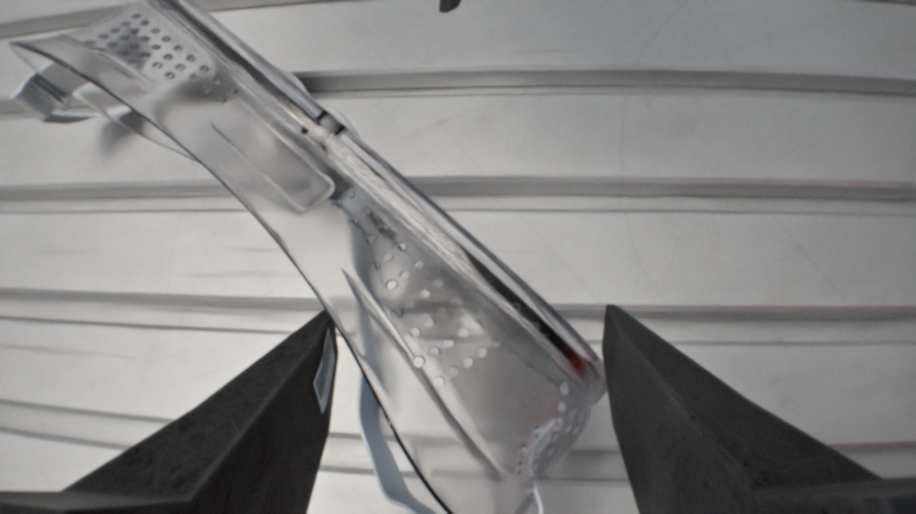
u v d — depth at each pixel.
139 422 0.206
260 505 0.090
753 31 0.202
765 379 0.174
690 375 0.096
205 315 0.213
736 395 0.090
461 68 0.213
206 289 0.203
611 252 0.189
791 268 0.181
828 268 0.179
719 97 0.198
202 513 0.074
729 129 0.195
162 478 0.075
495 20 0.215
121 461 0.078
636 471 0.107
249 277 0.202
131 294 0.207
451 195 0.213
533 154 0.201
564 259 0.191
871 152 0.187
